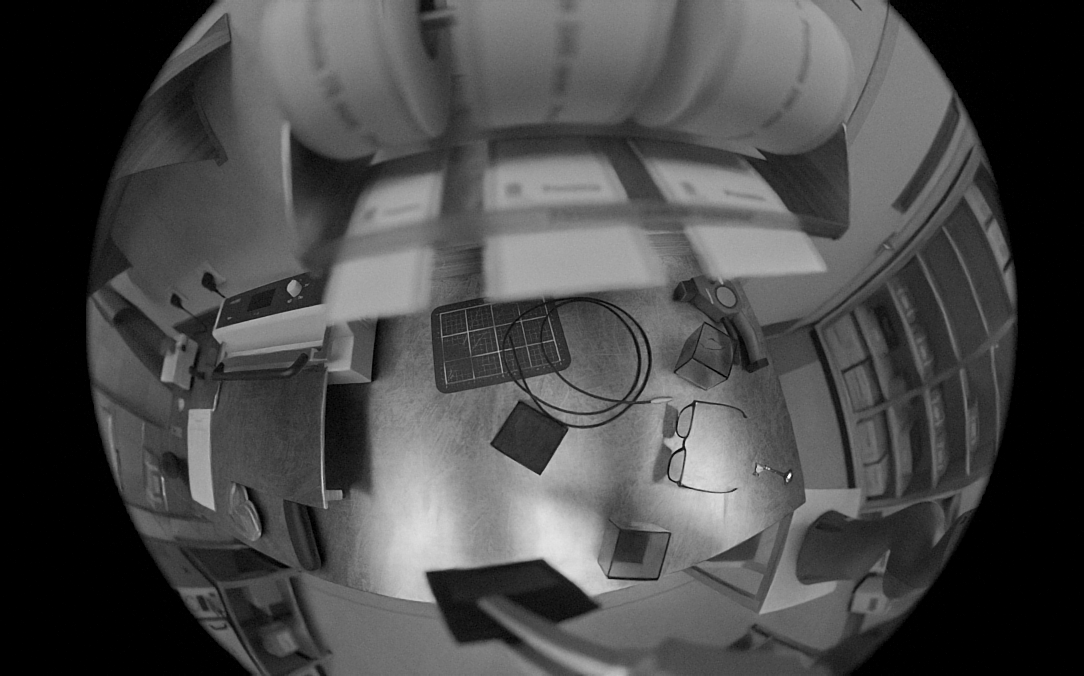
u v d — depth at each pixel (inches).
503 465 16.24
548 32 3.37
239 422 12.10
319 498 11.08
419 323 20.53
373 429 16.63
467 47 3.43
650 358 19.58
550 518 14.76
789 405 52.09
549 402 18.23
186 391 14.40
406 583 11.68
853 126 9.85
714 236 6.90
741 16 2.53
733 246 6.78
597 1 2.77
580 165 8.07
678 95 5.44
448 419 17.40
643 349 20.12
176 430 10.75
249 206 10.99
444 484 15.41
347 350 15.75
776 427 17.17
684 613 31.53
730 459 16.29
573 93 5.04
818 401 52.09
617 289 22.43
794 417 50.62
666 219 6.63
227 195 9.22
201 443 12.20
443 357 19.26
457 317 20.74
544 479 15.92
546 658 3.09
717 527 14.01
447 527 14.07
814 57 2.72
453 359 19.22
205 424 13.38
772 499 14.50
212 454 12.35
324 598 26.95
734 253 6.66
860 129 9.78
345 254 5.80
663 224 7.13
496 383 18.58
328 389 17.61
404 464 15.76
